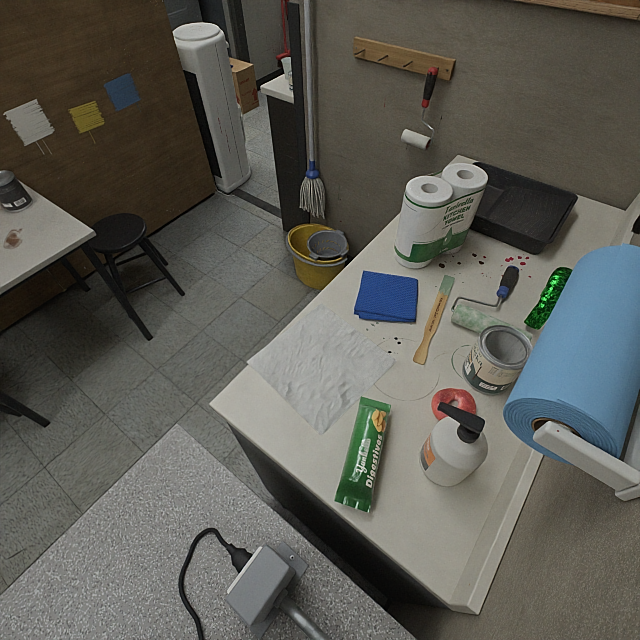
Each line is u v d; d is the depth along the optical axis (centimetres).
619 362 36.9
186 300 218.1
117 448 166.9
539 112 117.8
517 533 56.2
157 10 188.7
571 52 104.0
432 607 76.1
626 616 27.5
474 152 138.4
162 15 191.6
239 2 318.6
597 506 39.7
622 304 41.0
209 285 224.8
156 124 216.9
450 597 61.1
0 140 164.3
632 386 36.6
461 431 59.3
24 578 63.8
